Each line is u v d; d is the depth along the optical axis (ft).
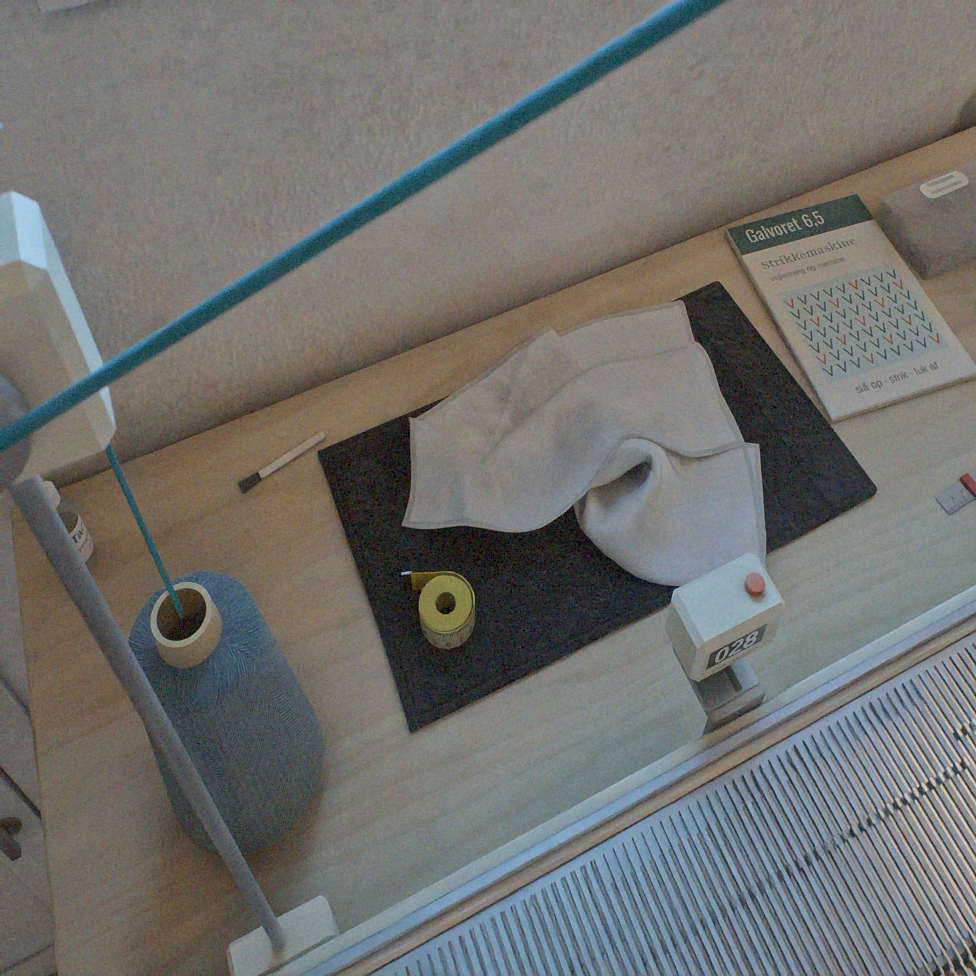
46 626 2.214
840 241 2.851
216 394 2.520
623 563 2.229
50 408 0.589
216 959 1.826
